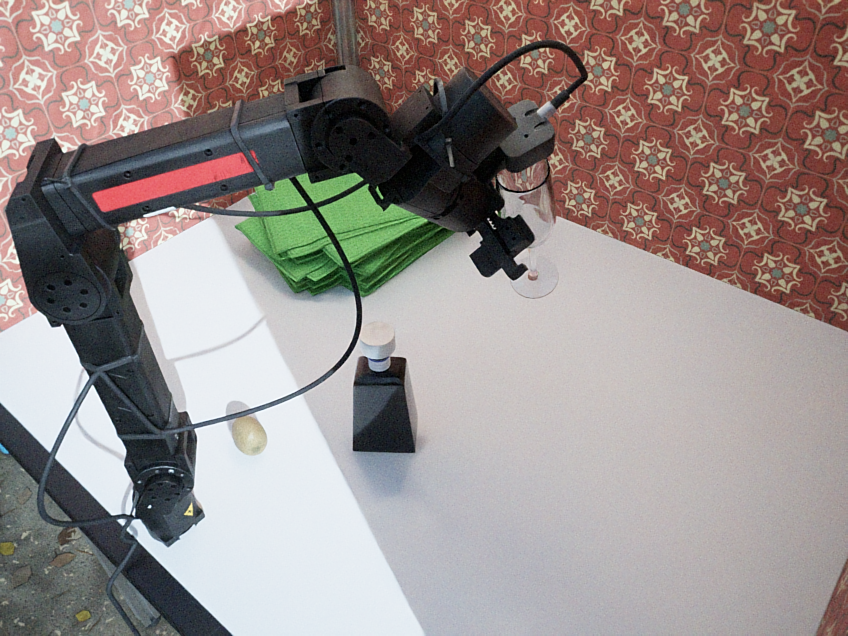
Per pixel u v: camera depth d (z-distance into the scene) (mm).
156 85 1091
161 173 500
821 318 1033
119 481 850
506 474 845
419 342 1021
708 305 1067
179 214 1229
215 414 927
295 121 491
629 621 707
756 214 1014
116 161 493
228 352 1015
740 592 726
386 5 1253
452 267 1153
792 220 983
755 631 695
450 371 976
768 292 1068
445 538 783
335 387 959
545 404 927
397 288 1115
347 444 885
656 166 1078
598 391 942
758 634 692
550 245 1192
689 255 1125
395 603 727
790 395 927
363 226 1091
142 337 631
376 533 790
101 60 1006
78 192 495
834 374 954
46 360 1011
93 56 995
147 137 512
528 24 1089
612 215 1181
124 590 1450
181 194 514
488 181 603
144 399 642
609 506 808
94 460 874
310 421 915
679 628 700
